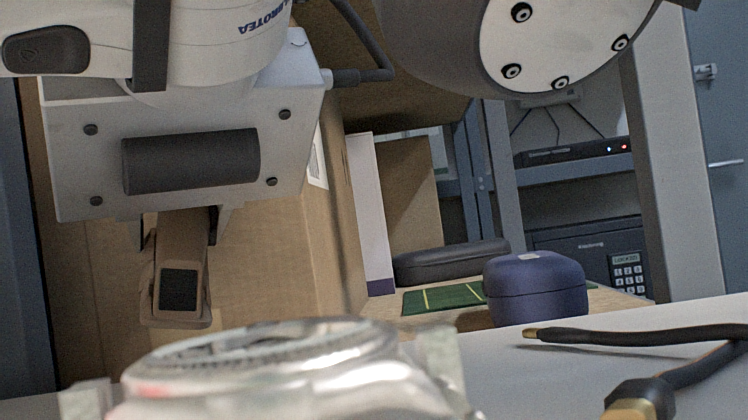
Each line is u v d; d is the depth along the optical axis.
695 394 0.230
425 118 1.842
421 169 1.652
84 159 0.365
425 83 1.376
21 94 0.529
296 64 0.382
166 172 0.369
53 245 0.526
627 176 2.471
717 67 2.539
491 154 1.217
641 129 0.456
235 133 0.380
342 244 0.715
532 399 0.253
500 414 0.241
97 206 0.394
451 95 1.555
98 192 0.386
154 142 0.366
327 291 0.566
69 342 0.525
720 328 0.269
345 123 1.725
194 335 0.520
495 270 0.533
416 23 0.237
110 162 0.372
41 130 0.528
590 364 0.293
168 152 0.367
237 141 0.380
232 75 0.324
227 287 0.520
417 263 1.033
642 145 0.459
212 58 0.312
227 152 0.378
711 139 2.537
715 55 2.540
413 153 1.653
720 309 0.372
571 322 0.400
